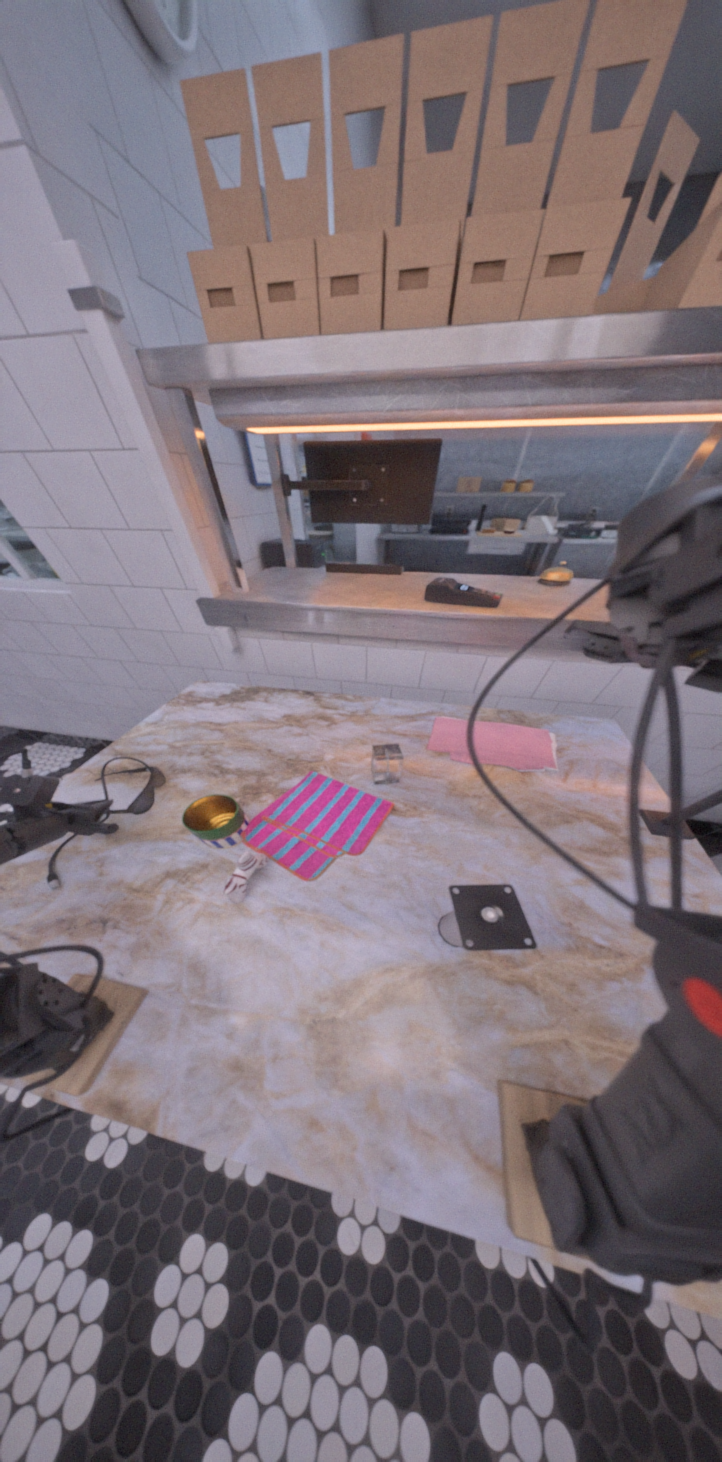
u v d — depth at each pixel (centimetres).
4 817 44.5
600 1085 31.5
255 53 75.8
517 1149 27.5
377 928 42.7
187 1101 30.7
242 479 101.6
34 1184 65.2
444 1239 60.4
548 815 57.5
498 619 69.0
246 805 59.3
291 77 35.9
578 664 78.5
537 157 36.9
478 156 172.4
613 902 45.4
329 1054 33.2
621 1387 50.5
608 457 278.9
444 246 38.3
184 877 48.3
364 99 36.1
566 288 39.1
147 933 42.3
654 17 30.8
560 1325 54.2
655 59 32.1
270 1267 58.2
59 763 164.8
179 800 60.3
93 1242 60.2
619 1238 17.4
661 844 52.8
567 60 32.9
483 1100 30.7
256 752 71.2
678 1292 23.4
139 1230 61.1
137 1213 62.6
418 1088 31.4
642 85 33.1
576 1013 35.8
